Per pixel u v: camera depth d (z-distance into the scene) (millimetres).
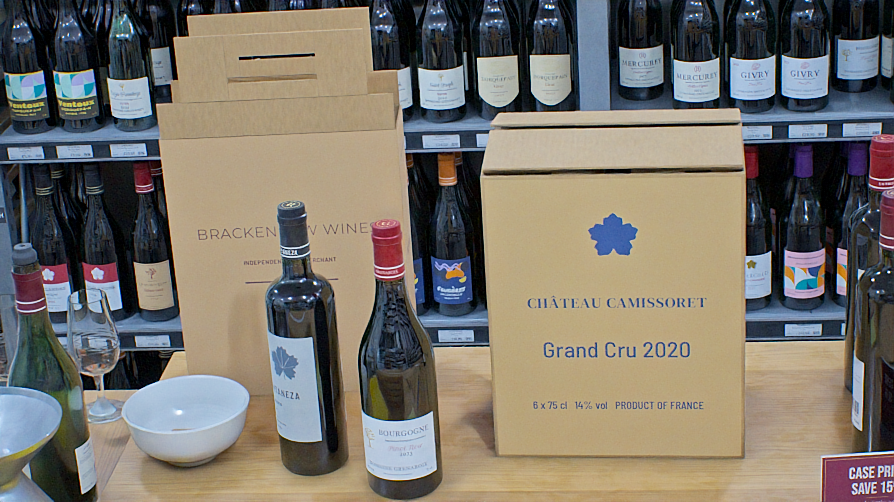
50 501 1925
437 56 3131
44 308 1966
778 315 3241
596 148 1914
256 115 2066
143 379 3541
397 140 2072
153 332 3344
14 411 1939
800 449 1996
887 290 1859
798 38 3069
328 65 2042
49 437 1846
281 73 2141
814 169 3546
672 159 1880
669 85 3301
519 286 1939
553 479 1967
